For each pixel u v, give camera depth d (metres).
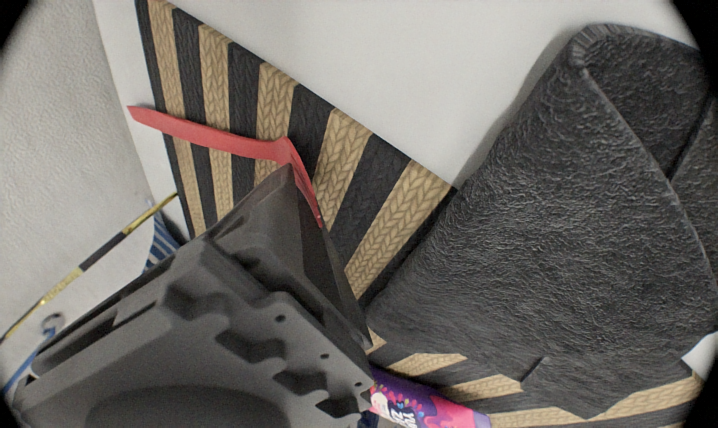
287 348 0.083
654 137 0.080
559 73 0.073
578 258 0.108
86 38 0.277
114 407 0.069
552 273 0.118
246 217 0.131
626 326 0.109
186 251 0.070
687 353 0.107
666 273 0.092
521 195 0.100
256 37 0.139
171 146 0.245
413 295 0.166
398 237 0.168
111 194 0.426
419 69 0.110
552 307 0.126
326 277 0.126
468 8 0.090
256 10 0.129
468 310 0.158
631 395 0.146
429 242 0.134
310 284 0.093
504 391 0.211
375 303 0.199
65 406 0.072
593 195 0.090
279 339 0.080
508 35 0.089
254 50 0.144
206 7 0.142
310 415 0.094
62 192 0.353
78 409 0.073
